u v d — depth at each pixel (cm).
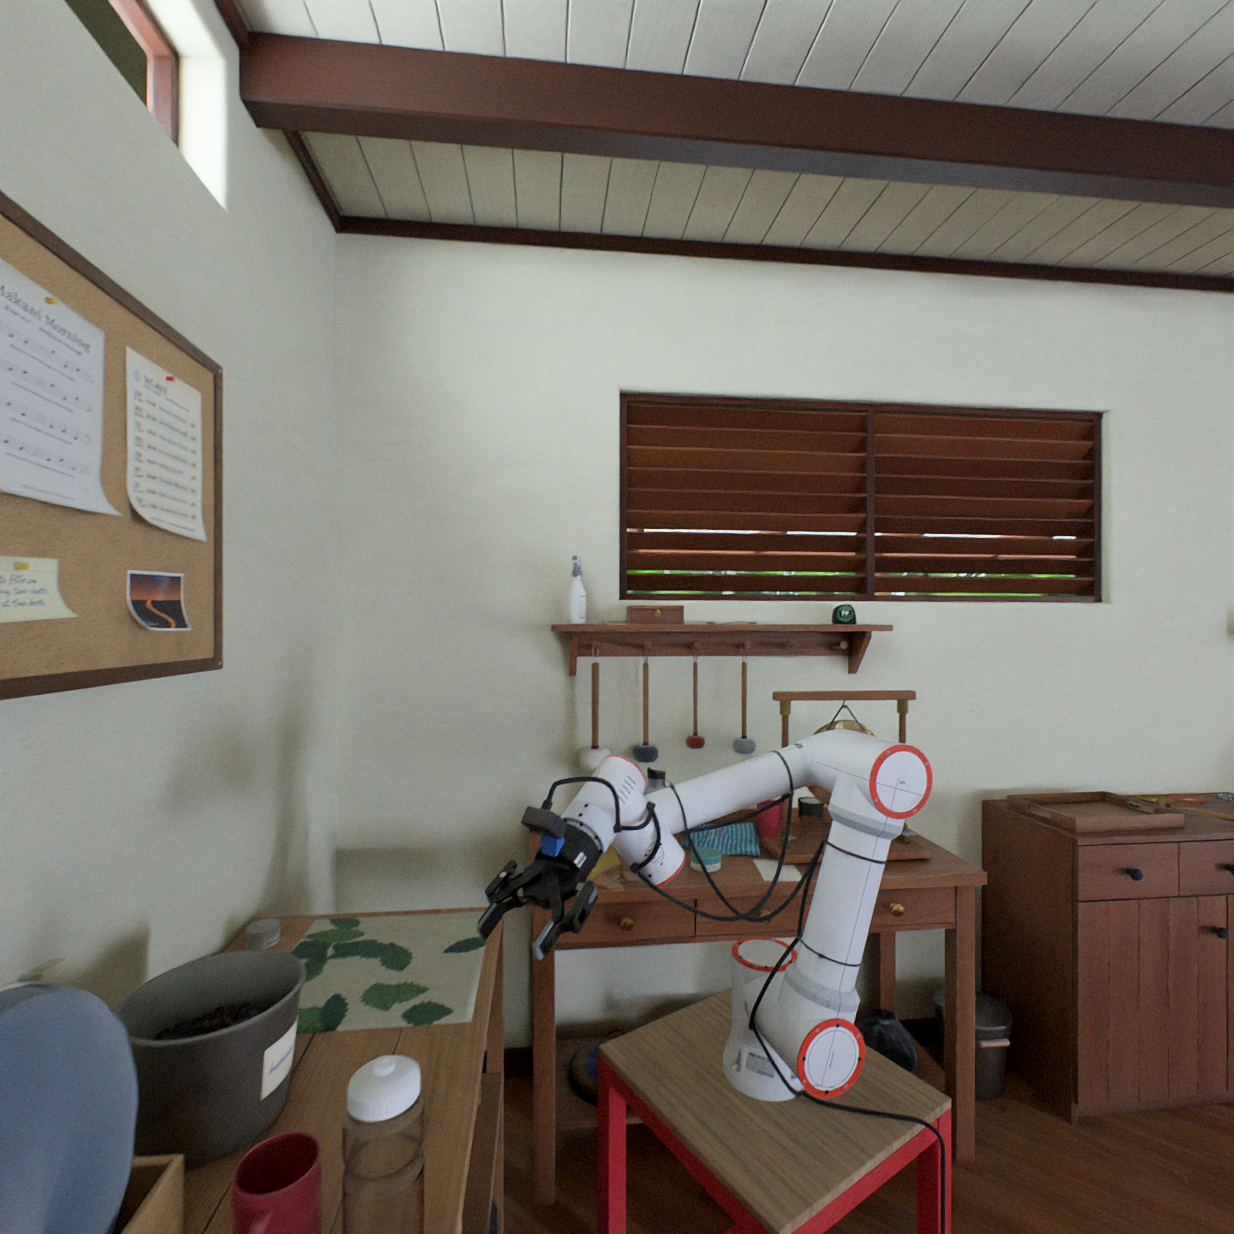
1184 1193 164.5
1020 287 226.8
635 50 141.9
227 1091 76.8
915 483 229.6
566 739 209.0
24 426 78.7
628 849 93.5
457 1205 71.2
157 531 105.9
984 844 223.6
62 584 85.1
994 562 232.3
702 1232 153.8
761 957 112.8
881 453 232.0
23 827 80.2
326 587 191.7
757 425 225.6
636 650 209.7
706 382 214.1
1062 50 141.8
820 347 218.5
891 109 153.1
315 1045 98.2
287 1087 86.1
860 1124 102.1
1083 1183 167.4
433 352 204.0
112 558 94.9
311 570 179.3
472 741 205.6
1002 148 156.4
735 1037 112.7
